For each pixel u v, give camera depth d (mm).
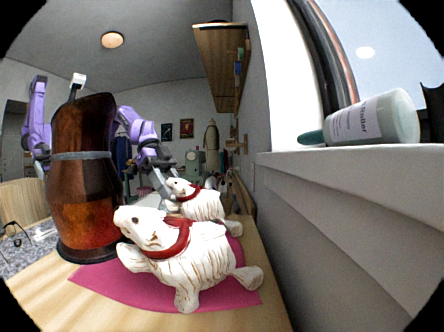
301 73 307
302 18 254
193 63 2354
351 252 67
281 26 290
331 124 131
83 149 193
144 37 1388
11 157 1280
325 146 323
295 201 175
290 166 155
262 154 293
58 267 110
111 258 194
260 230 429
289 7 273
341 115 114
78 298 78
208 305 133
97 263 169
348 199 81
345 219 81
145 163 320
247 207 589
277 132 326
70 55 1031
